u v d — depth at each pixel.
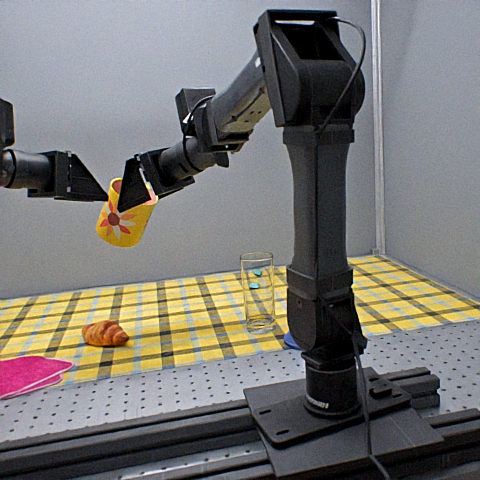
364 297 1.161
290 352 0.896
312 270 0.563
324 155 0.537
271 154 1.433
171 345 0.955
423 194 1.297
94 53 1.281
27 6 1.228
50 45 1.254
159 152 0.852
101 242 1.362
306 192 0.549
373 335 0.946
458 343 0.892
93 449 0.591
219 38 1.347
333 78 0.523
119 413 0.728
